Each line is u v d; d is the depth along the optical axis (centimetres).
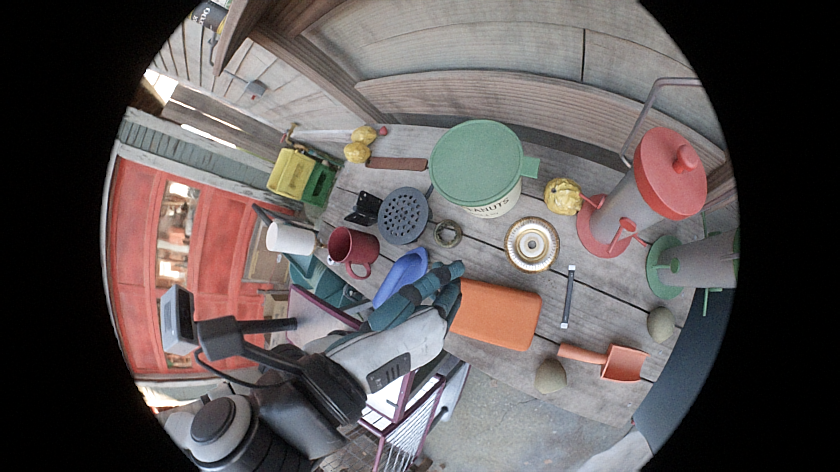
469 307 34.7
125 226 63.5
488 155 30.3
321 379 11.2
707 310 14.2
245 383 8.1
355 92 50.0
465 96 38.4
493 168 29.7
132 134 46.4
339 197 62.7
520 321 30.4
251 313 211.0
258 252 175.9
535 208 36.7
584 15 12.8
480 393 106.4
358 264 49.8
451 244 41.5
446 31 28.6
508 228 38.6
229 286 179.0
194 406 13.4
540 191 36.6
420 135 52.1
